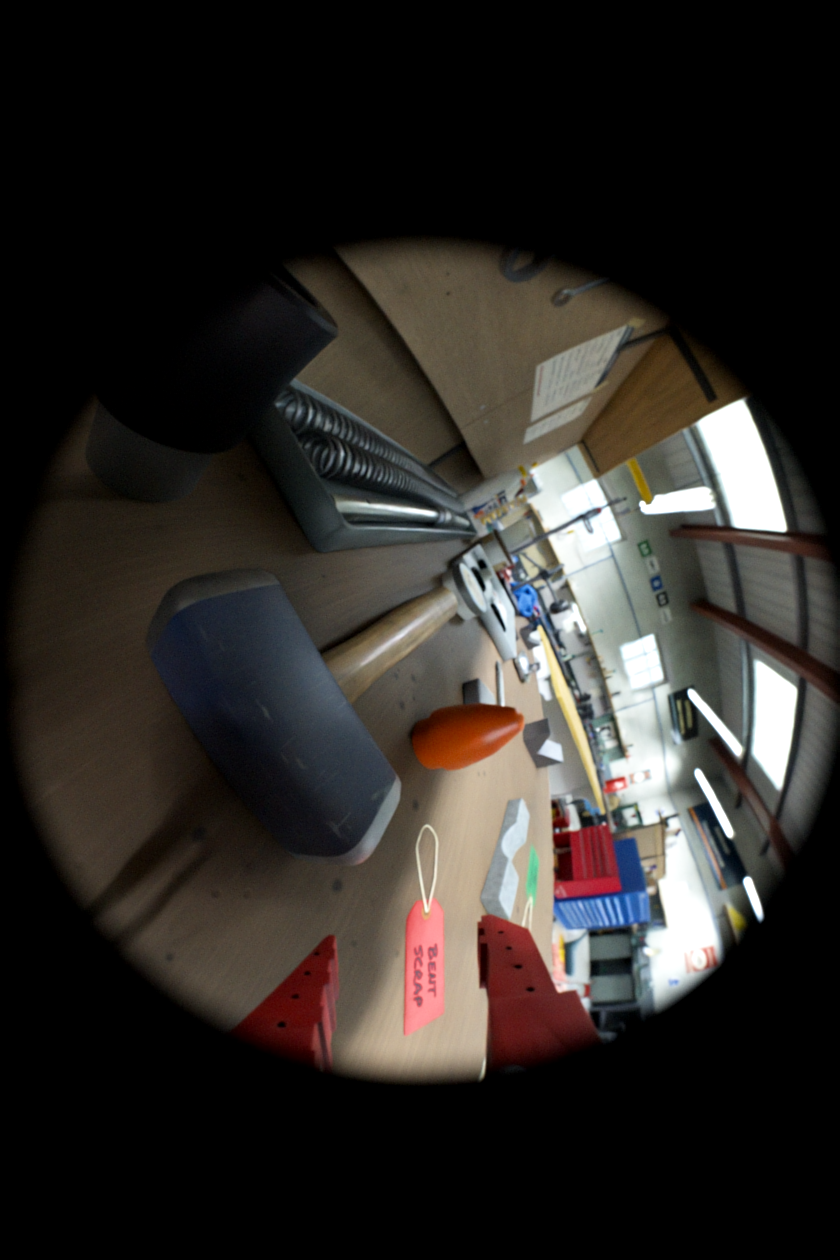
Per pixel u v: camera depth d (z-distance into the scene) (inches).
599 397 21.88
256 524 5.20
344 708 3.51
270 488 5.89
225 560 4.32
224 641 2.43
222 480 4.68
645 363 15.23
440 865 5.99
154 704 2.75
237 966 2.09
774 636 87.35
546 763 16.55
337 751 3.12
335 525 6.03
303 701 2.99
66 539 2.09
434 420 18.39
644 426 22.06
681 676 177.63
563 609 29.56
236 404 2.53
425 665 9.28
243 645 2.59
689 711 184.97
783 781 93.47
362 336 8.06
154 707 2.74
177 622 2.24
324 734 3.06
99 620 2.39
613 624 181.49
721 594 132.11
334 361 8.83
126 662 2.59
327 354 8.26
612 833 113.04
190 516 3.89
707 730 185.01
